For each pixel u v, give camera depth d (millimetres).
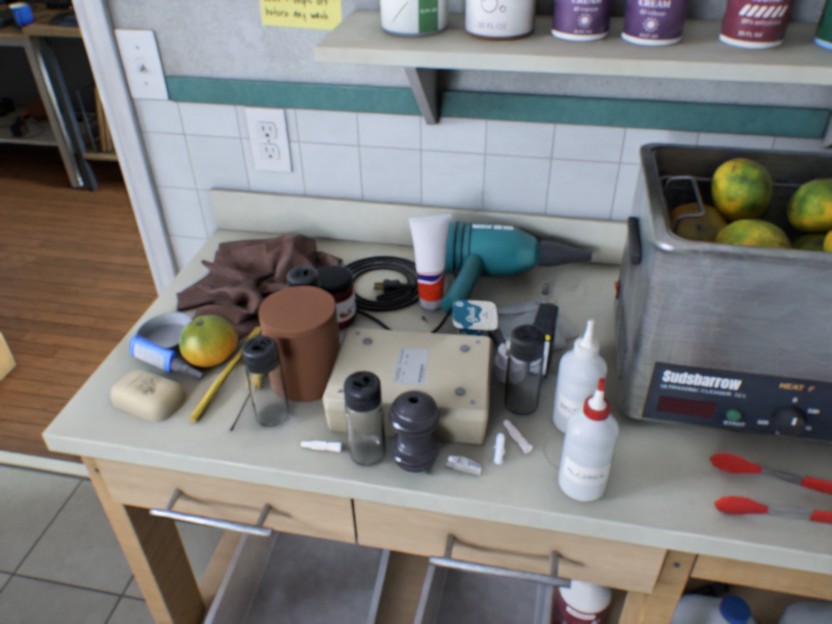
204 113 1185
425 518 842
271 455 847
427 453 795
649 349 795
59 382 2301
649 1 817
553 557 820
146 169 1261
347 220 1234
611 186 1112
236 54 1111
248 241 1223
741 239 740
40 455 2042
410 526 858
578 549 817
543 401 914
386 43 876
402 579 1364
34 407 2207
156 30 1115
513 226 1173
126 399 903
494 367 970
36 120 3654
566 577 854
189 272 1185
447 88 1073
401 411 764
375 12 1008
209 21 1088
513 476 813
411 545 882
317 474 822
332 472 824
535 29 916
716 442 850
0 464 2019
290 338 853
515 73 1038
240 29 1085
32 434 2111
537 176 1128
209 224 1324
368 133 1144
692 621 1085
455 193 1177
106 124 3262
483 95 1058
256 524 866
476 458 837
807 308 722
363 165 1181
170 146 1238
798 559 732
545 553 834
